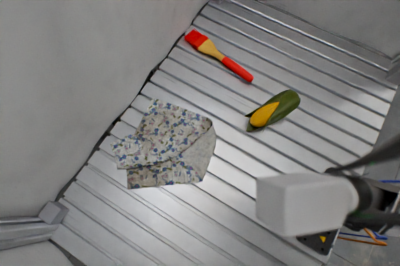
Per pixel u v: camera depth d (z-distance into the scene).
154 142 0.497
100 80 0.388
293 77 0.547
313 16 0.576
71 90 0.345
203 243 0.441
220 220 0.453
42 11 0.241
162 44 0.516
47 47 0.270
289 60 0.561
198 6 0.589
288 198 0.158
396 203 0.306
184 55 0.567
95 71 0.364
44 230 0.409
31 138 0.316
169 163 0.486
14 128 0.283
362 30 0.547
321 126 0.510
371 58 0.560
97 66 0.360
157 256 0.435
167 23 0.486
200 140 0.490
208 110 0.523
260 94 0.534
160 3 0.421
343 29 0.565
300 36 0.581
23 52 0.248
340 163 0.485
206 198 0.466
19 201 0.367
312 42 0.576
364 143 0.497
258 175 0.479
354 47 0.570
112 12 0.325
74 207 0.463
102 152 0.508
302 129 0.508
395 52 0.546
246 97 0.536
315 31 0.585
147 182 0.475
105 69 0.380
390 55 0.558
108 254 0.448
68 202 0.467
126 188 0.474
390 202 0.338
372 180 0.333
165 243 0.443
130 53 0.422
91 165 0.489
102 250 0.450
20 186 0.357
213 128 0.492
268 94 0.534
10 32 0.226
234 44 0.581
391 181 0.319
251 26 0.592
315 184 0.163
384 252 1.234
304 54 0.566
